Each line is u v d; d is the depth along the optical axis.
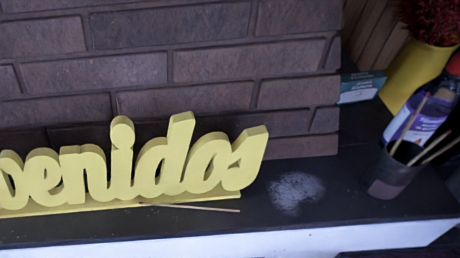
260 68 0.549
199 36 0.512
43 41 0.509
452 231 0.895
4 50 0.517
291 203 0.634
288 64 0.546
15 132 0.626
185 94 0.580
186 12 0.487
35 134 0.627
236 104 0.598
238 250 0.675
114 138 0.514
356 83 0.738
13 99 0.583
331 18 0.499
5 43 0.509
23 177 0.576
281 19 0.497
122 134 0.508
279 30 0.509
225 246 0.657
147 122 0.620
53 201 0.640
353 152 0.699
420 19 0.731
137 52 0.531
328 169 0.677
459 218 0.617
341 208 0.620
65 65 0.537
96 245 0.634
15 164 0.548
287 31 0.510
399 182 0.580
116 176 0.590
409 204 0.616
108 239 0.621
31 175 0.573
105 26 0.497
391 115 0.756
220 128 0.630
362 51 1.083
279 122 0.625
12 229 0.641
